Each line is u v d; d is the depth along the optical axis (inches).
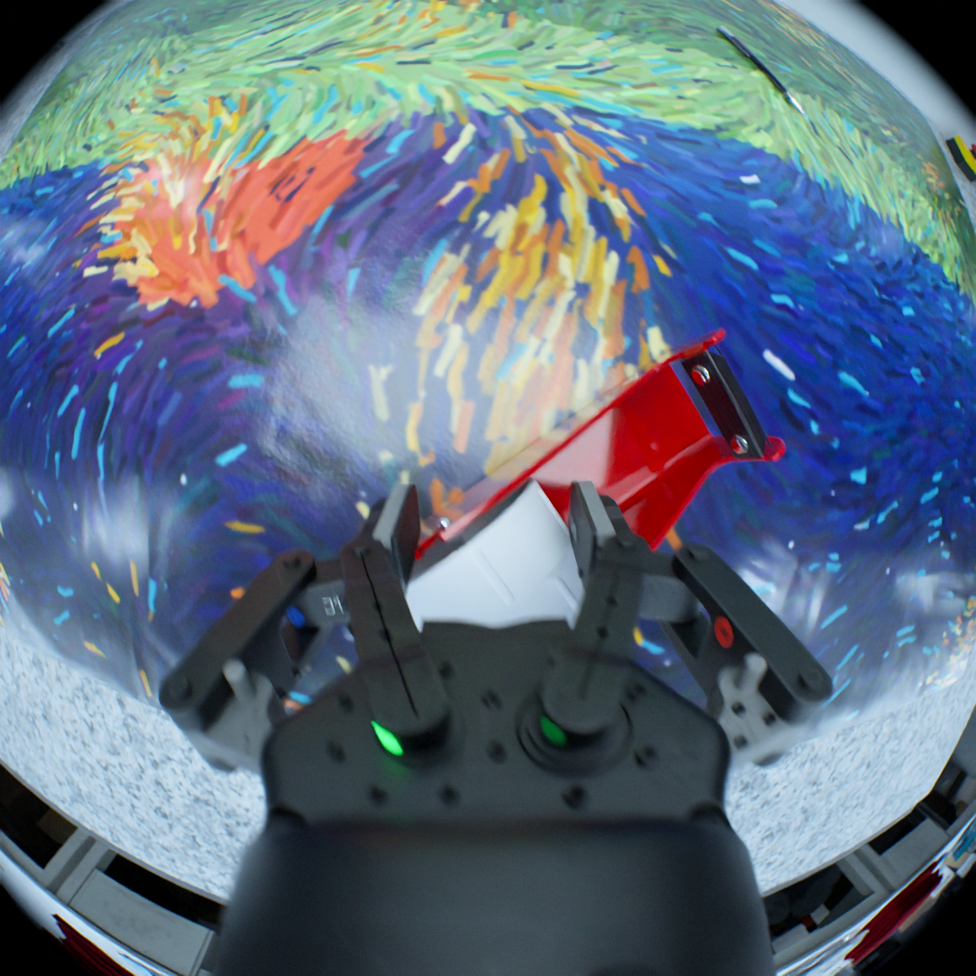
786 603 10.27
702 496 9.80
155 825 10.36
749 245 9.19
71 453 8.88
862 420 9.86
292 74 7.97
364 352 9.13
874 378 9.75
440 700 2.47
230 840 10.46
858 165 8.89
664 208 9.02
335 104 8.27
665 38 8.19
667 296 9.28
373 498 9.45
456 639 3.39
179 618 9.53
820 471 9.93
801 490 9.94
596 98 8.56
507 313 9.18
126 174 7.95
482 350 9.24
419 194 8.77
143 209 8.23
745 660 2.88
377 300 9.02
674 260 9.18
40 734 9.79
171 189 8.24
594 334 9.31
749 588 3.61
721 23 7.96
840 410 9.78
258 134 8.23
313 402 9.18
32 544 9.04
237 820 10.34
